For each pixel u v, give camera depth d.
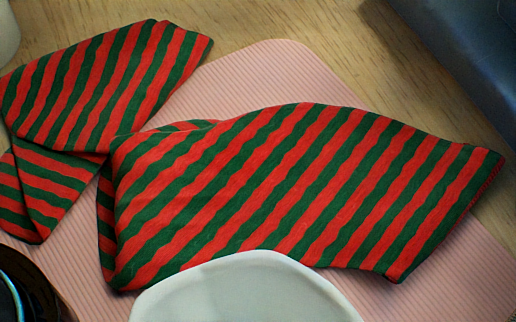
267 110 0.455
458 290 0.381
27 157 0.447
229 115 0.458
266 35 0.497
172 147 0.430
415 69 0.470
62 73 0.480
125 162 0.421
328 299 0.333
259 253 0.343
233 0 0.519
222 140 0.438
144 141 0.428
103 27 0.515
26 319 0.321
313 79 0.468
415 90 0.461
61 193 0.426
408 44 0.483
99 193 0.432
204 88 0.472
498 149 0.431
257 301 0.361
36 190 0.431
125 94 0.457
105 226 0.419
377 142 0.435
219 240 0.406
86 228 0.422
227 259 0.344
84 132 0.446
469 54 0.430
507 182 0.418
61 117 0.460
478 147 0.422
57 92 0.475
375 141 0.435
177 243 0.401
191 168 0.424
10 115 0.472
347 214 0.410
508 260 0.388
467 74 0.436
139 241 0.396
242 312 0.365
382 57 0.478
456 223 0.395
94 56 0.482
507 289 0.379
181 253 0.399
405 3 0.473
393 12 0.500
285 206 0.416
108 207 0.426
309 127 0.445
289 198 0.419
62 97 0.472
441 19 0.446
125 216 0.404
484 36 0.435
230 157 0.430
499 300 0.376
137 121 0.447
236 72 0.477
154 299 0.337
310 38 0.492
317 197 0.418
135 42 0.483
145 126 0.459
